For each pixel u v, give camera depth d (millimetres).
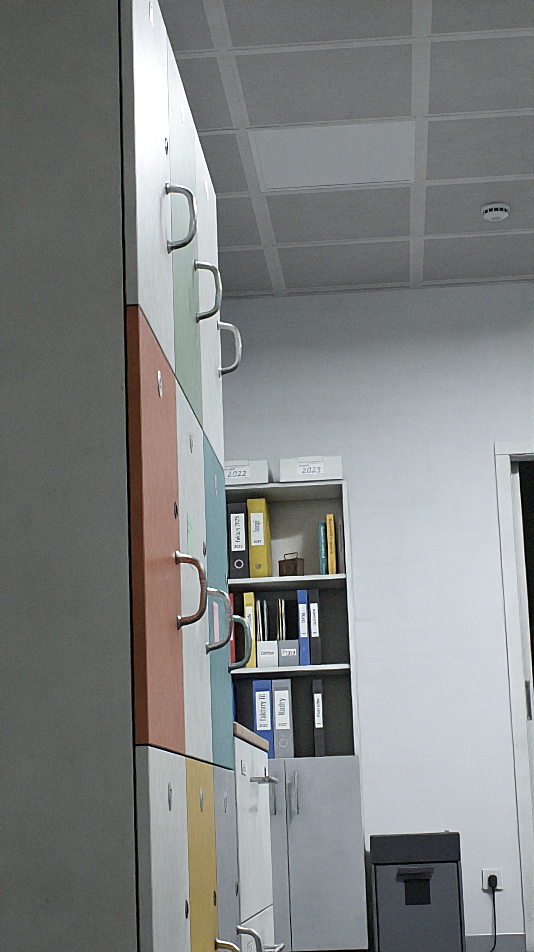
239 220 6628
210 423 3103
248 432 7488
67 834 2115
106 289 2254
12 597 2180
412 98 5563
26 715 2148
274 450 7463
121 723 2137
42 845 2114
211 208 3337
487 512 7337
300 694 7215
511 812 7077
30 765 2135
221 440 3297
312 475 7057
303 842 6757
